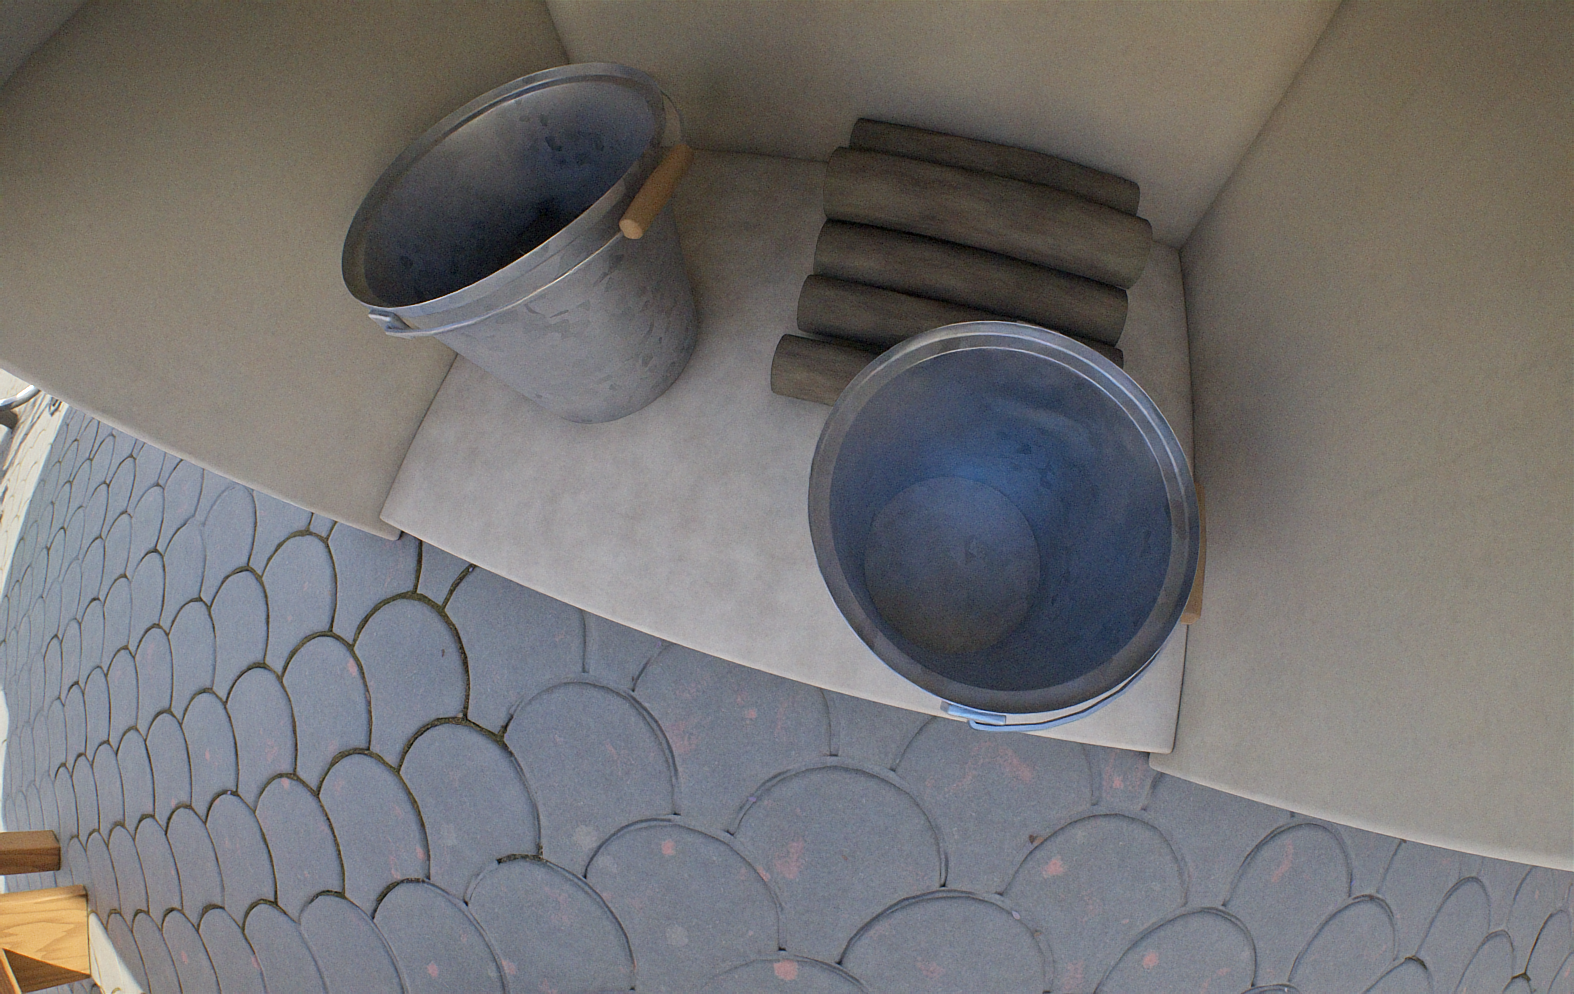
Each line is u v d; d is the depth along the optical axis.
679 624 0.424
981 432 0.401
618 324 0.371
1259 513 0.371
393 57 0.296
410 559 0.478
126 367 0.156
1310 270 0.338
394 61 0.299
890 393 0.312
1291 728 0.269
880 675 0.416
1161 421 0.285
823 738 0.440
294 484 0.333
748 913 0.377
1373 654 0.221
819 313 0.483
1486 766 0.128
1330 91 0.298
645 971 0.347
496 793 0.399
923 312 0.474
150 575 0.424
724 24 0.465
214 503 0.482
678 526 0.455
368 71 0.279
